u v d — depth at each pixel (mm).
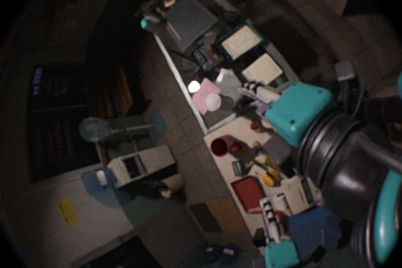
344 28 571
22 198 413
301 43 961
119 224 1304
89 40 1696
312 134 76
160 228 1698
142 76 2273
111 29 1814
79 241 795
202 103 665
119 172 1345
